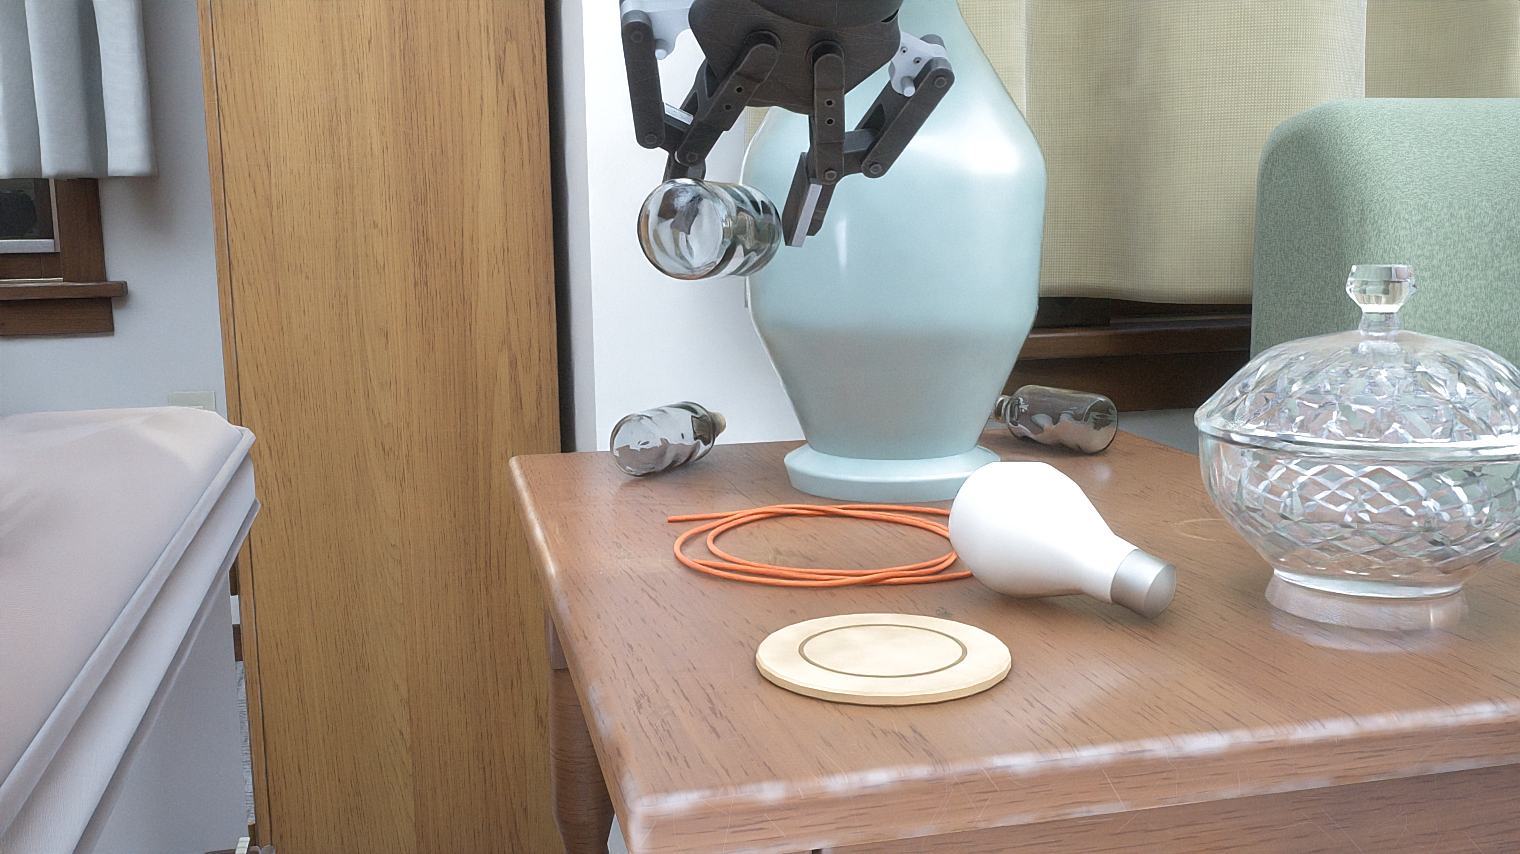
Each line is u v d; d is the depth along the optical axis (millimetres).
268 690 1370
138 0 2042
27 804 406
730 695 510
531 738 1438
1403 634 568
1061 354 1291
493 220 1352
